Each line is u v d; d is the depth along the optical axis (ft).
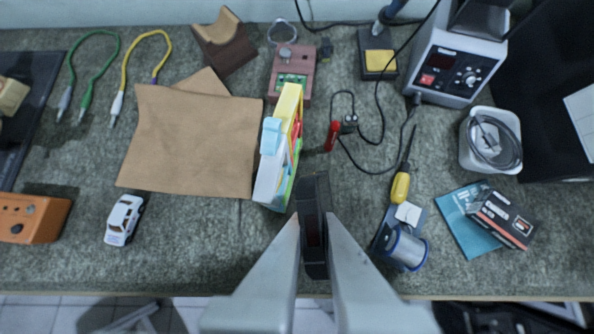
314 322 3.303
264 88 1.494
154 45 1.639
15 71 1.590
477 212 1.098
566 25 1.011
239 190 1.246
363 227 1.202
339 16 1.644
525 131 1.201
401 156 1.319
